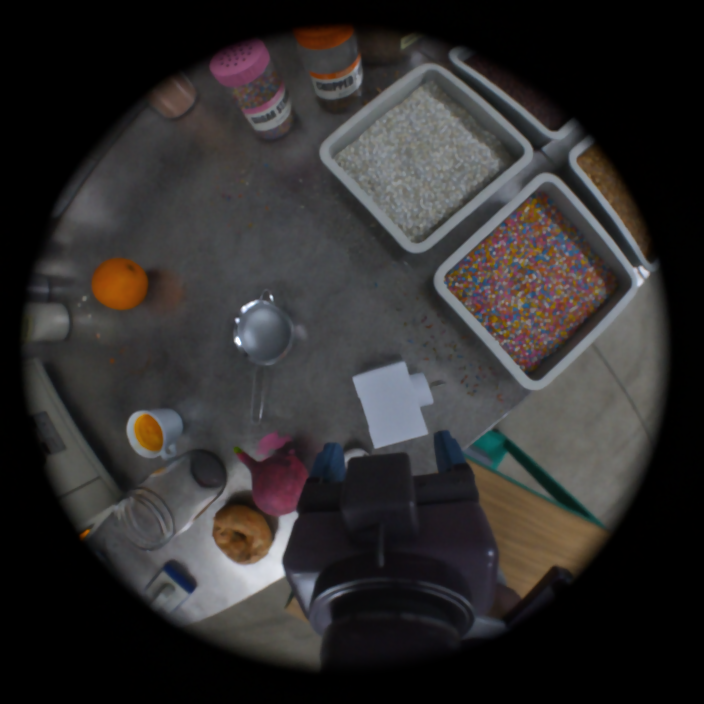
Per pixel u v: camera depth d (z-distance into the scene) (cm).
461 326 33.3
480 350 33.1
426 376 34.2
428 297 33.6
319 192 34.5
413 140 30.6
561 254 29.0
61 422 38.6
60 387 42.5
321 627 10.5
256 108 28.3
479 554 10.2
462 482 14.0
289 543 12.4
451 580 9.6
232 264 36.6
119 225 38.8
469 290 30.7
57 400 40.3
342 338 35.3
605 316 27.1
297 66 33.7
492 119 27.6
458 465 16.0
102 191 39.0
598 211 28.3
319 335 35.6
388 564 9.8
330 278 35.0
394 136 30.8
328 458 19.6
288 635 141.6
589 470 114.7
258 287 36.3
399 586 9.2
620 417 111.4
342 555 11.3
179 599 39.7
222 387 37.9
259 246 36.0
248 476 38.3
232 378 37.6
